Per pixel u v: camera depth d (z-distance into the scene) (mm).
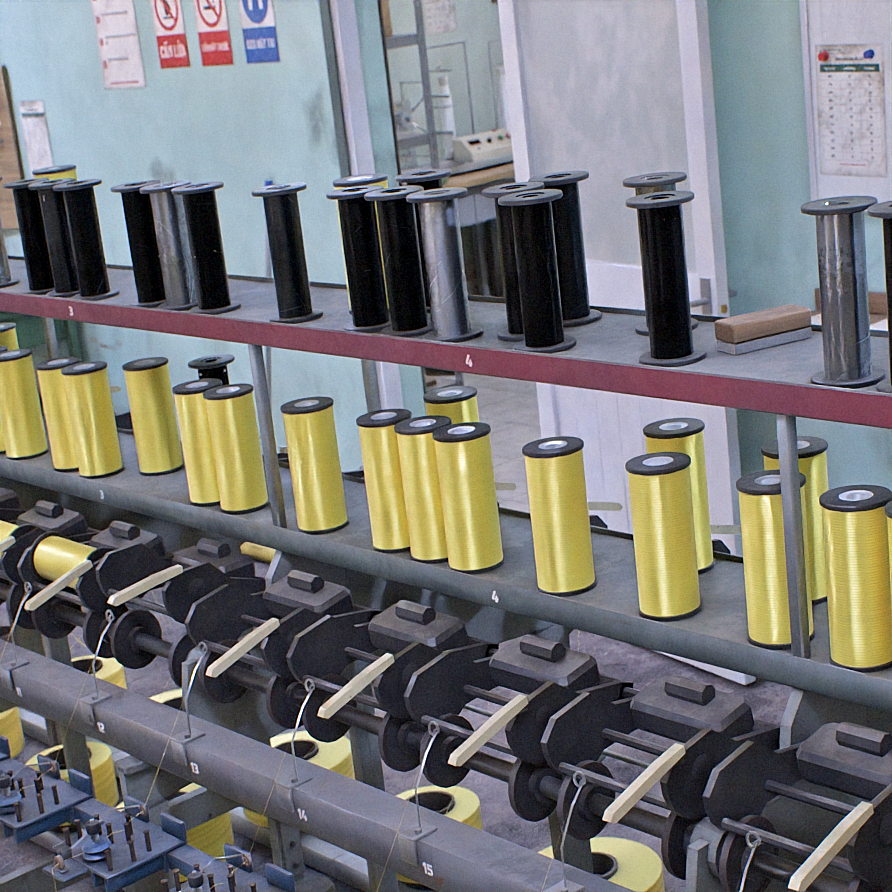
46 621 3225
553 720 2254
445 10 9758
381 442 2713
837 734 2091
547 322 2403
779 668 2204
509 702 2296
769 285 5080
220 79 6716
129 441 3617
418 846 2316
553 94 5359
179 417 3094
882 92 4634
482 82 9993
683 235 2236
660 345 2259
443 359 2514
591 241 5540
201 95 6830
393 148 6401
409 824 2362
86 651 6199
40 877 3922
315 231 6533
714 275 4928
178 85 6923
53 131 7678
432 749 2461
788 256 5005
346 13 6151
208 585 2905
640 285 5200
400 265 2590
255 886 2444
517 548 2710
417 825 2347
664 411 5266
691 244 5250
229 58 6639
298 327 2743
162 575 2840
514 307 2495
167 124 7044
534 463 2454
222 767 2631
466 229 10057
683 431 2461
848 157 4761
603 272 5327
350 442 6706
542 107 5409
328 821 2458
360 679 2455
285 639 2694
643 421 5359
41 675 3033
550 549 2480
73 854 2658
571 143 5496
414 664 2515
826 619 2302
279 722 2722
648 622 2351
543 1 5430
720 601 2406
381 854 2384
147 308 3045
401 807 2411
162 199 2988
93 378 3335
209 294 2960
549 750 2252
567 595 2491
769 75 4895
